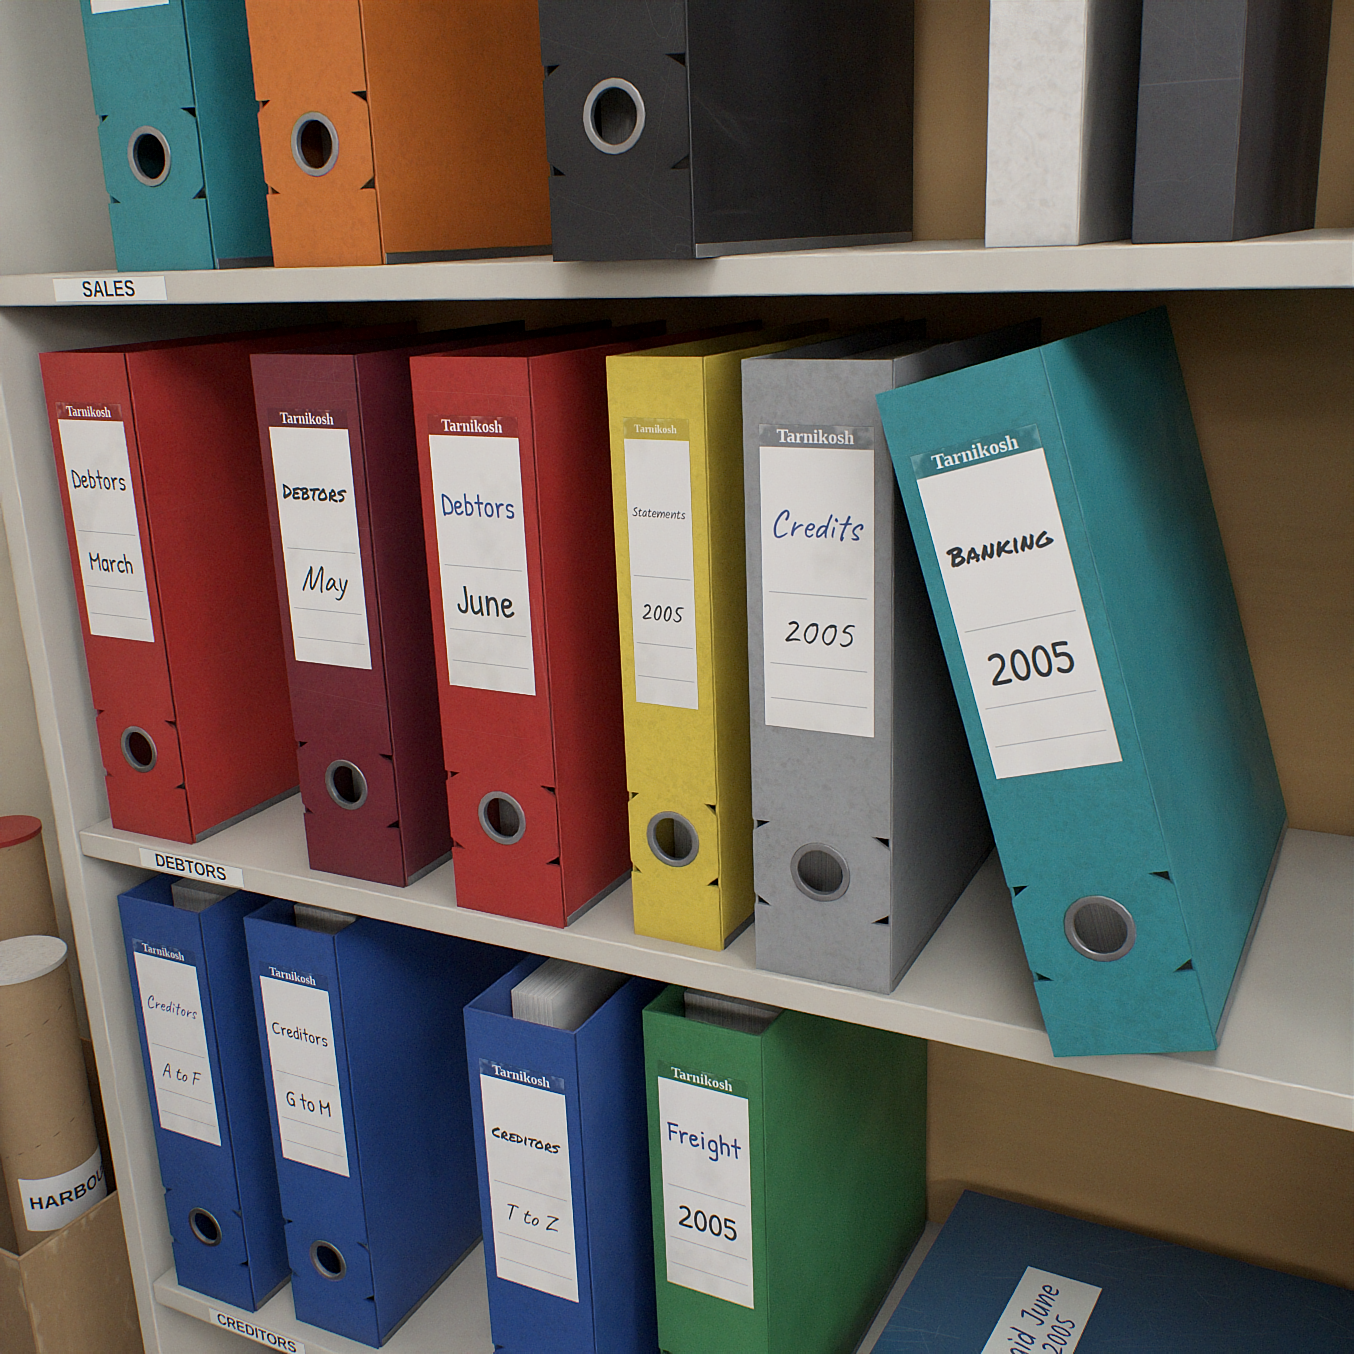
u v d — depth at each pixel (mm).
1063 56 611
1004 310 941
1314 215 831
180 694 959
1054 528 630
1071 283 620
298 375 835
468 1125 1117
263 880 943
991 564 647
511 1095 858
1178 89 591
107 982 1050
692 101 652
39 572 965
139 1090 1087
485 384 770
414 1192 1061
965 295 949
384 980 1005
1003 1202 1088
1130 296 904
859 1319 1022
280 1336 1063
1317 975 763
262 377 848
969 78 912
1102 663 637
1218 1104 1020
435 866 930
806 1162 897
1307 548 897
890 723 718
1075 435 637
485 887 864
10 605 1485
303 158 789
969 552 650
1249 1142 1017
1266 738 887
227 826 1008
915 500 655
